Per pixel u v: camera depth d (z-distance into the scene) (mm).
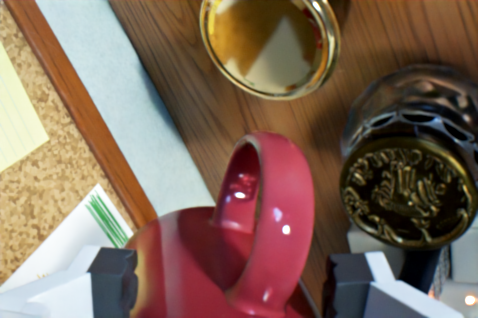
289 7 241
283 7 243
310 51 244
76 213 365
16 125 351
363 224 243
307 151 355
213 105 403
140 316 124
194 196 455
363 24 277
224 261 140
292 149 128
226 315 109
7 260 330
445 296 271
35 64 369
